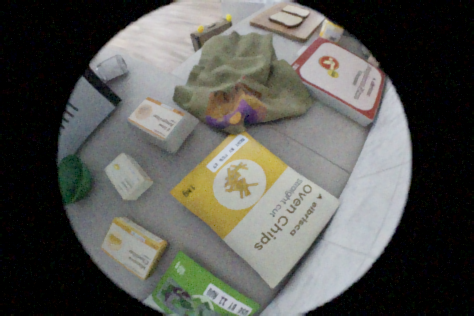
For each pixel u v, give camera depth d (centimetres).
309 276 22.6
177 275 25.8
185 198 30.0
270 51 45.8
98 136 40.2
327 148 35.9
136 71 48.0
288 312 19.2
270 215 26.5
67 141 33.7
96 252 30.0
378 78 39.2
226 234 26.8
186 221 32.1
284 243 25.5
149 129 31.7
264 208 26.9
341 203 29.4
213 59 43.0
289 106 37.1
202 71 41.9
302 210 27.0
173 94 43.4
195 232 31.3
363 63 41.3
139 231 28.9
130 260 26.6
